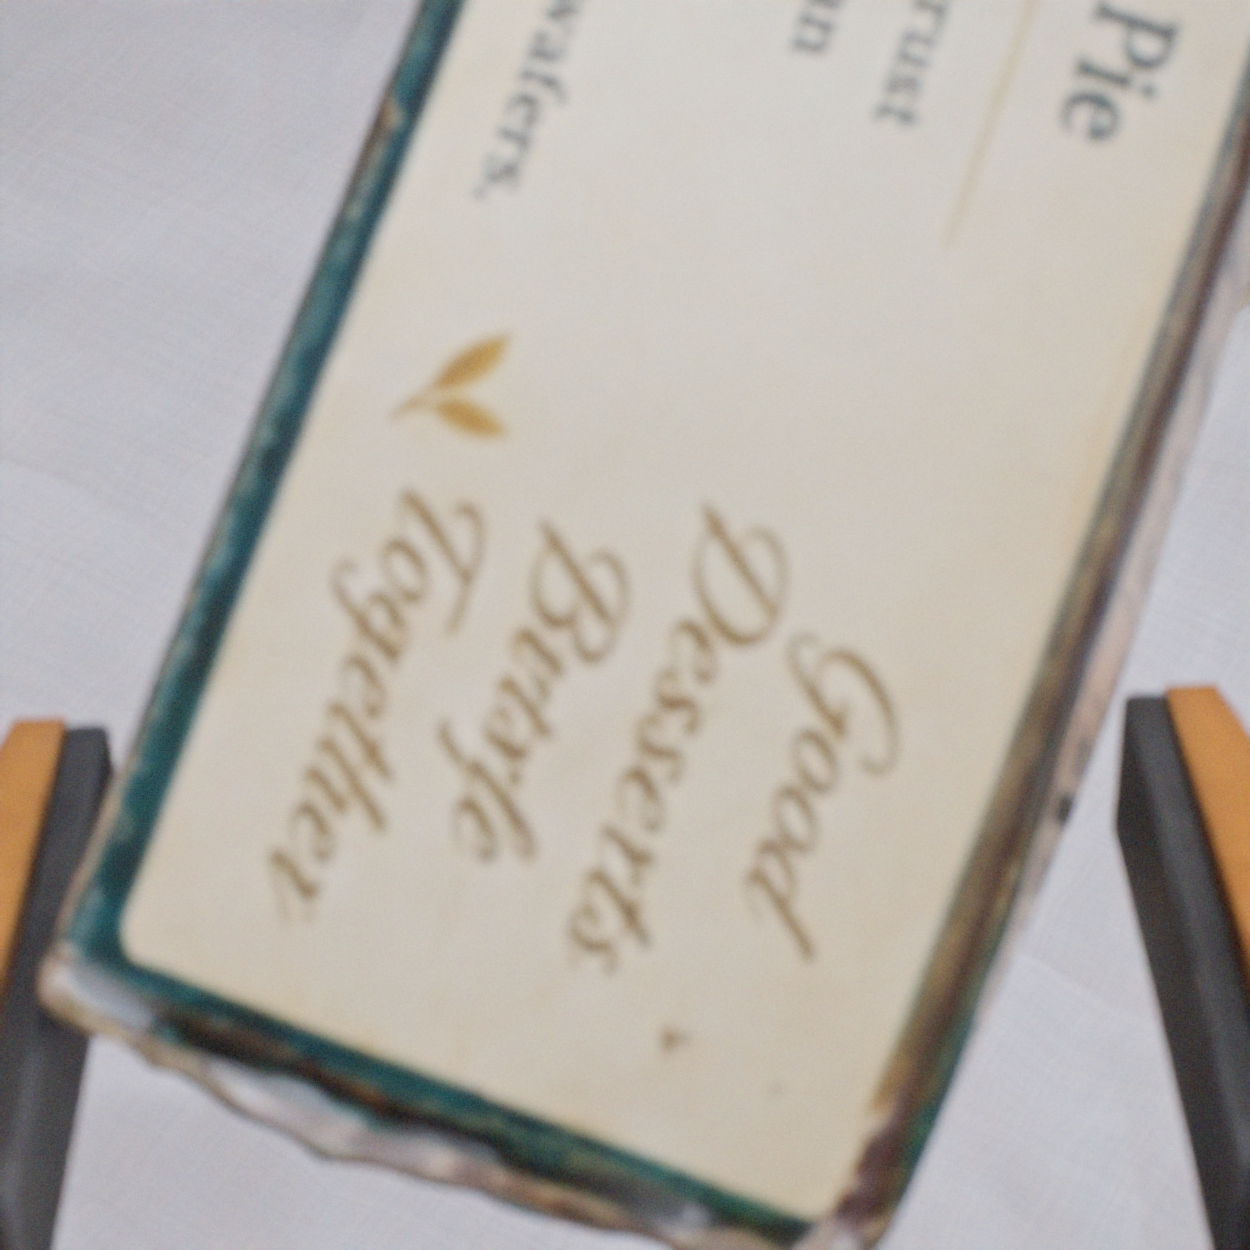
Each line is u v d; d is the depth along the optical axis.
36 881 0.127
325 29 0.468
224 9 0.473
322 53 0.465
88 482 0.407
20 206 0.444
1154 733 0.131
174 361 0.421
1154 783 0.128
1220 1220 0.113
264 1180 0.337
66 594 0.394
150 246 0.437
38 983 0.121
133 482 0.406
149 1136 0.341
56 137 0.454
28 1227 0.114
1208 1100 0.115
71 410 0.415
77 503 0.404
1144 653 0.381
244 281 0.431
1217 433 0.406
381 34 0.467
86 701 0.382
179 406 0.415
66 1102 0.123
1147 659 0.381
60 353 0.423
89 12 0.474
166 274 0.433
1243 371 0.414
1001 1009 0.347
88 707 0.382
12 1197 0.111
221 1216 0.334
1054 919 0.355
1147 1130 0.336
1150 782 0.129
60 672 0.385
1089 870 0.360
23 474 0.408
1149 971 0.129
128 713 0.381
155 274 0.433
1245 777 0.127
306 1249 0.331
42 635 0.390
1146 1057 0.342
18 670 0.386
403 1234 0.332
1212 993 0.116
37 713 0.381
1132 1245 0.327
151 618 0.391
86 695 0.383
